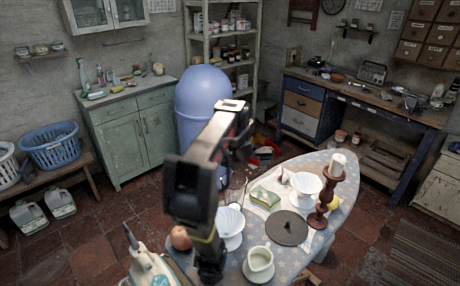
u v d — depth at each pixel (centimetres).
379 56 210.1
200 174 36.8
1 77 150.0
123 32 193.3
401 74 201.8
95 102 164.6
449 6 150.1
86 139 212.0
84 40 175.3
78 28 150.9
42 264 153.1
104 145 182.5
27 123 172.0
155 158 225.1
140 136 202.5
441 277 148.9
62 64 171.6
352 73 228.8
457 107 179.7
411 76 196.3
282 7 264.6
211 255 56.4
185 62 250.2
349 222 189.3
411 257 161.1
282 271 68.2
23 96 162.9
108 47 190.5
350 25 218.2
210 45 261.7
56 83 174.8
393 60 202.3
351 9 211.2
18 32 146.2
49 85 171.9
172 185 38.8
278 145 279.4
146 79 202.5
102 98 170.2
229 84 177.6
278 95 323.7
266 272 63.1
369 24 197.4
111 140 185.8
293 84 230.3
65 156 170.0
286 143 282.9
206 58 223.4
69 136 165.1
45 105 175.8
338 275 152.8
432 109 165.8
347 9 213.9
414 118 158.6
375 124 238.6
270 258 64.7
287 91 239.2
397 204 204.6
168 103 207.7
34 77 162.8
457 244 169.8
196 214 38.8
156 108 201.5
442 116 156.4
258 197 89.2
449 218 178.9
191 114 172.7
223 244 61.2
